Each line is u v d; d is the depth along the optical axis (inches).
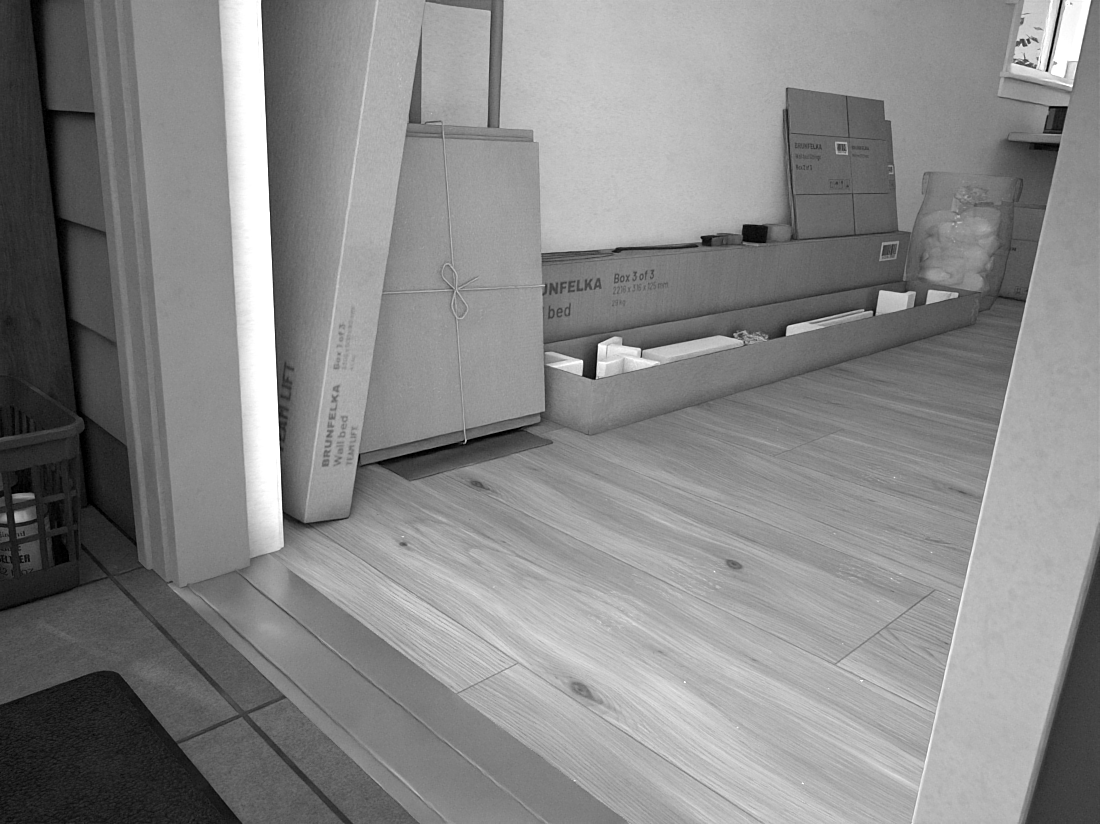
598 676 42.15
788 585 51.85
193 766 34.61
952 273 142.05
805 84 118.57
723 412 84.02
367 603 47.35
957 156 158.06
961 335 125.87
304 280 54.14
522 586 50.03
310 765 35.28
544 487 64.03
